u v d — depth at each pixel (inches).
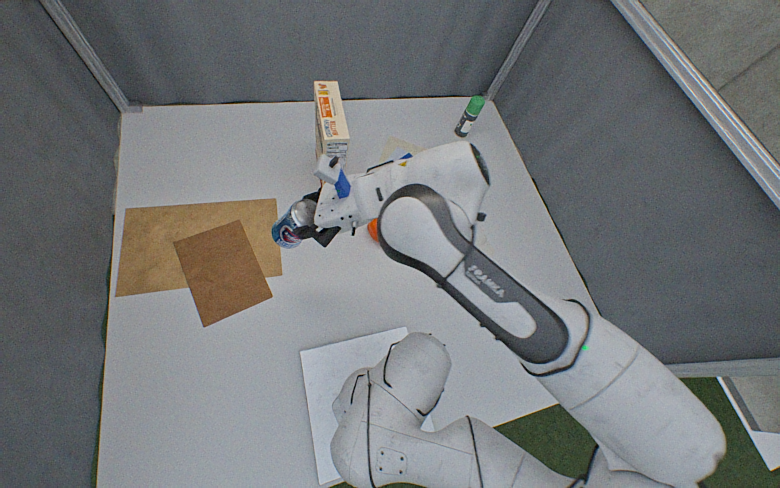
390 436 17.46
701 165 29.75
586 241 42.70
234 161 41.32
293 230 23.38
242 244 36.88
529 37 46.13
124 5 32.10
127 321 31.56
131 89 40.10
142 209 36.37
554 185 46.48
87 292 29.30
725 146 27.94
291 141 44.36
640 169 34.88
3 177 22.62
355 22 39.48
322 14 37.60
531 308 12.50
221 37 37.15
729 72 68.04
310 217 24.11
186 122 42.35
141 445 27.87
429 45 44.83
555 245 45.74
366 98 50.58
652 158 33.56
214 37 36.98
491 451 16.12
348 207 20.61
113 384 29.27
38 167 25.81
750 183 26.74
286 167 42.46
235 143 42.47
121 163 38.24
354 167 44.60
